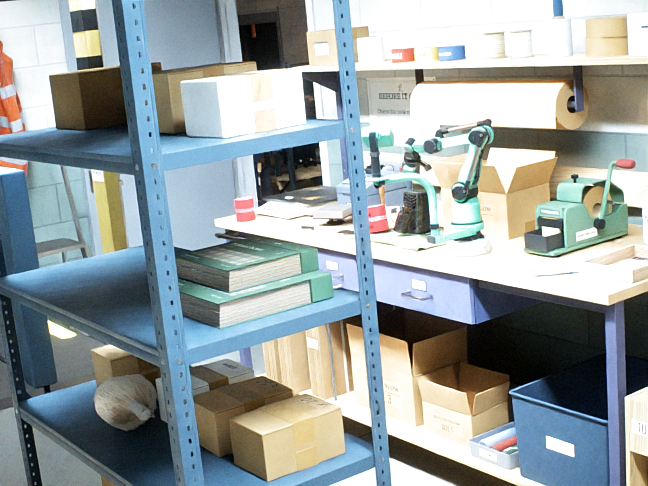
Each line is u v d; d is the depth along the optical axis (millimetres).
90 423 2448
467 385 3995
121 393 2327
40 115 5411
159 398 2404
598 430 3149
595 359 3657
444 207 3867
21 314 2884
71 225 5578
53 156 2082
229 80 1906
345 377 4436
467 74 4252
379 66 4247
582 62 3397
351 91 1974
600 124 3748
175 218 5751
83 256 5103
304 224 4307
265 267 2036
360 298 2044
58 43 5418
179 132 2106
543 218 3409
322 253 4027
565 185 3447
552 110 3582
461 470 3993
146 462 2192
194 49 5688
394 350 4015
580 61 3403
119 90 2447
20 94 5339
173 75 2082
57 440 2418
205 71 2121
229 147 1845
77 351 3237
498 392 3780
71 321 2183
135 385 2359
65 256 5285
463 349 4086
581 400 3634
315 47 4622
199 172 5796
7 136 2484
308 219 4403
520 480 3468
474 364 4574
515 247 3538
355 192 2007
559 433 3292
